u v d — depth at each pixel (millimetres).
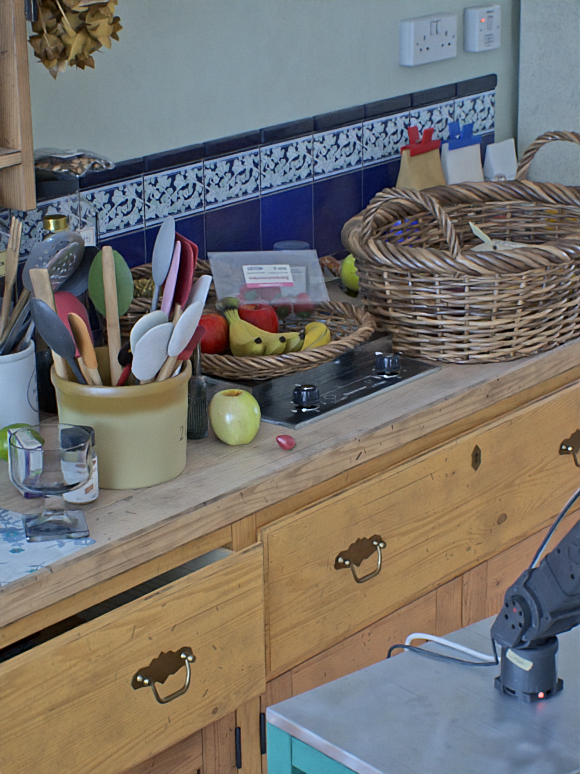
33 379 2752
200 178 3354
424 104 3811
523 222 3581
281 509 2705
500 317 3037
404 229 3350
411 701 2041
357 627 2907
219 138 3371
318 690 2068
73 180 2935
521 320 3059
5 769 2298
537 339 3090
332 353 2863
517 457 3127
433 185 3721
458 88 3886
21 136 2818
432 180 3722
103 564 2400
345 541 2802
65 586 2354
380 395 2932
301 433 2776
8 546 2397
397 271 3042
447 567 3028
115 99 3170
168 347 2488
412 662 2128
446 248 3426
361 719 2005
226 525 2575
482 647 2160
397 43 3727
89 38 2802
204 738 2671
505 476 3110
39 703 2322
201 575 2515
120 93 3176
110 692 2418
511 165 3945
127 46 3168
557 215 3423
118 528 2449
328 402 2886
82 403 2539
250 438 2726
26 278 2646
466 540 3056
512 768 1905
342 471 2752
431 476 2943
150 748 2500
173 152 3279
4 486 2594
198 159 3332
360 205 3722
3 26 2780
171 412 2567
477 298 3010
